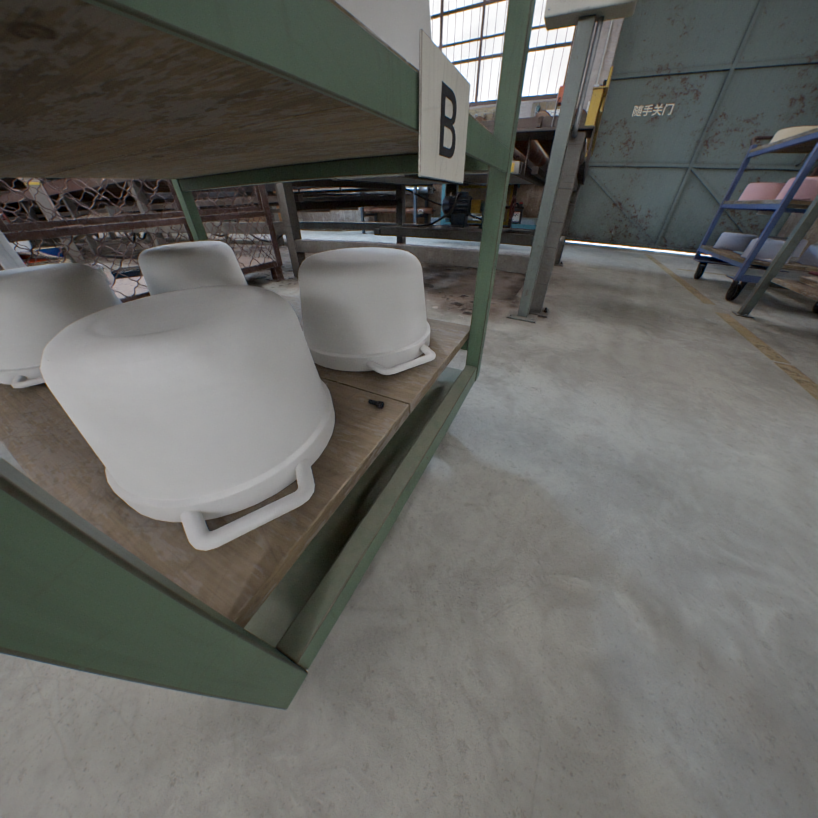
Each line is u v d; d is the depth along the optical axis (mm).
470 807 251
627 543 470
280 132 289
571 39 2801
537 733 292
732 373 951
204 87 167
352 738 291
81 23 100
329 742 288
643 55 2772
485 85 3340
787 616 370
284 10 82
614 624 375
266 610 276
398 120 149
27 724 285
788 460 615
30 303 387
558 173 996
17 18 94
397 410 367
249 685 163
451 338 546
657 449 652
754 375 940
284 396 247
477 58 3214
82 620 77
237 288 284
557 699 315
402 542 482
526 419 747
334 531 349
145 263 566
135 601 90
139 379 172
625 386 878
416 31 257
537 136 1087
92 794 249
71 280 425
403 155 451
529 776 267
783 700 301
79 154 329
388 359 442
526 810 249
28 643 67
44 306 399
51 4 89
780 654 336
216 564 209
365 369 442
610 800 251
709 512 513
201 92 175
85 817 238
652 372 952
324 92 105
